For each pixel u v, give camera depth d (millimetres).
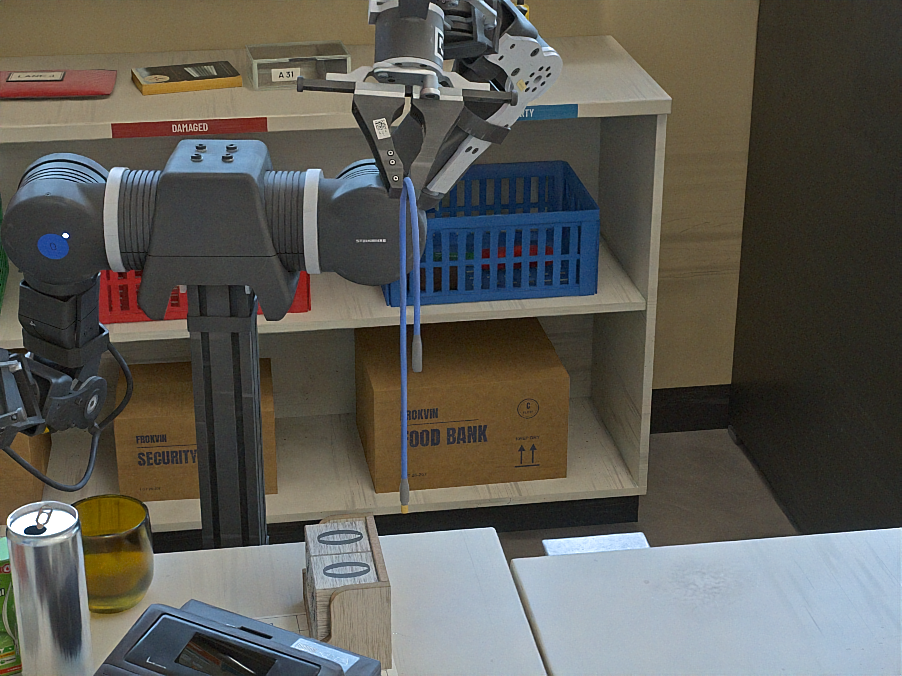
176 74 3140
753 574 1609
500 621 1536
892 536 1672
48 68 3248
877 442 3042
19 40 3315
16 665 1460
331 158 3493
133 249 1697
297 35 3395
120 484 3353
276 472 3384
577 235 3424
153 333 3153
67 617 1395
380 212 1678
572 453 3561
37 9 3297
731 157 3643
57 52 3335
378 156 1424
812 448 3367
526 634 1518
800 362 3404
